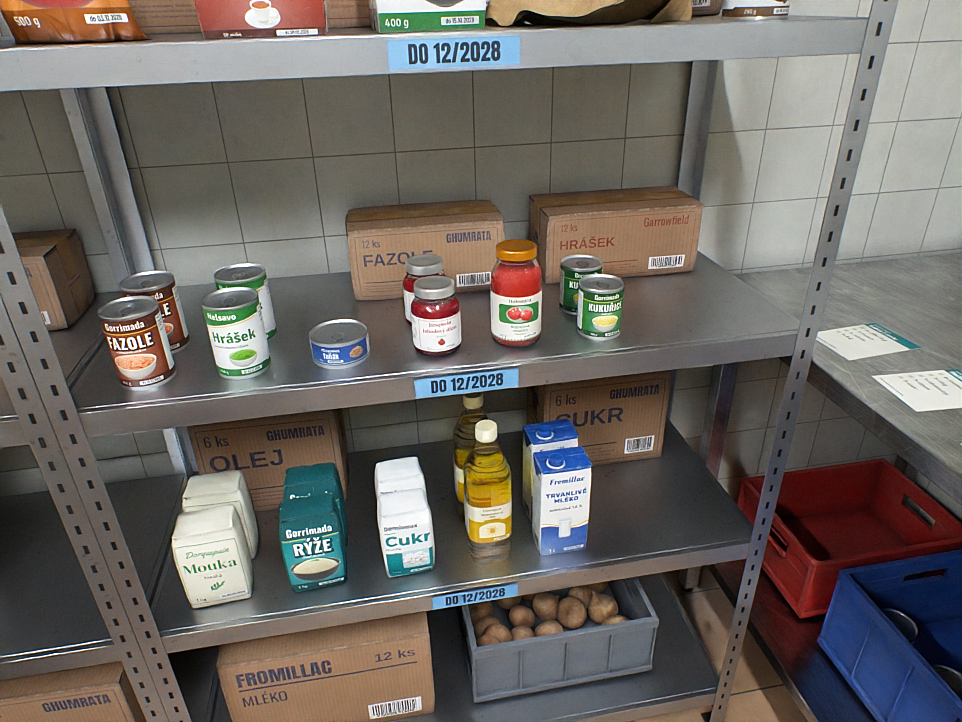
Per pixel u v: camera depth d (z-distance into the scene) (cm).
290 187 123.0
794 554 148.7
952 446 89.4
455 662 151.0
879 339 117.0
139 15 91.0
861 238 150.7
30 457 138.8
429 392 94.6
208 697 144.9
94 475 91.2
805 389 168.6
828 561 141.4
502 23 84.1
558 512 116.2
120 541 97.0
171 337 100.0
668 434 153.2
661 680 145.8
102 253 122.5
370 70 74.2
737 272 149.0
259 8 73.3
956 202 150.8
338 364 95.2
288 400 91.6
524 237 135.9
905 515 165.4
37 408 85.2
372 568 119.1
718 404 152.8
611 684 145.2
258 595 114.3
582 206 119.8
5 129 110.5
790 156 138.2
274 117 117.1
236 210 123.2
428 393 94.6
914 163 144.3
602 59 78.2
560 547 120.3
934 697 113.0
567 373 97.8
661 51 79.0
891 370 107.6
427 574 117.6
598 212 116.8
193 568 107.6
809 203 144.2
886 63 132.7
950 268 146.0
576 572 117.8
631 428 140.4
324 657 126.5
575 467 112.5
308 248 128.9
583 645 140.0
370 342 102.7
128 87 110.9
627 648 143.2
